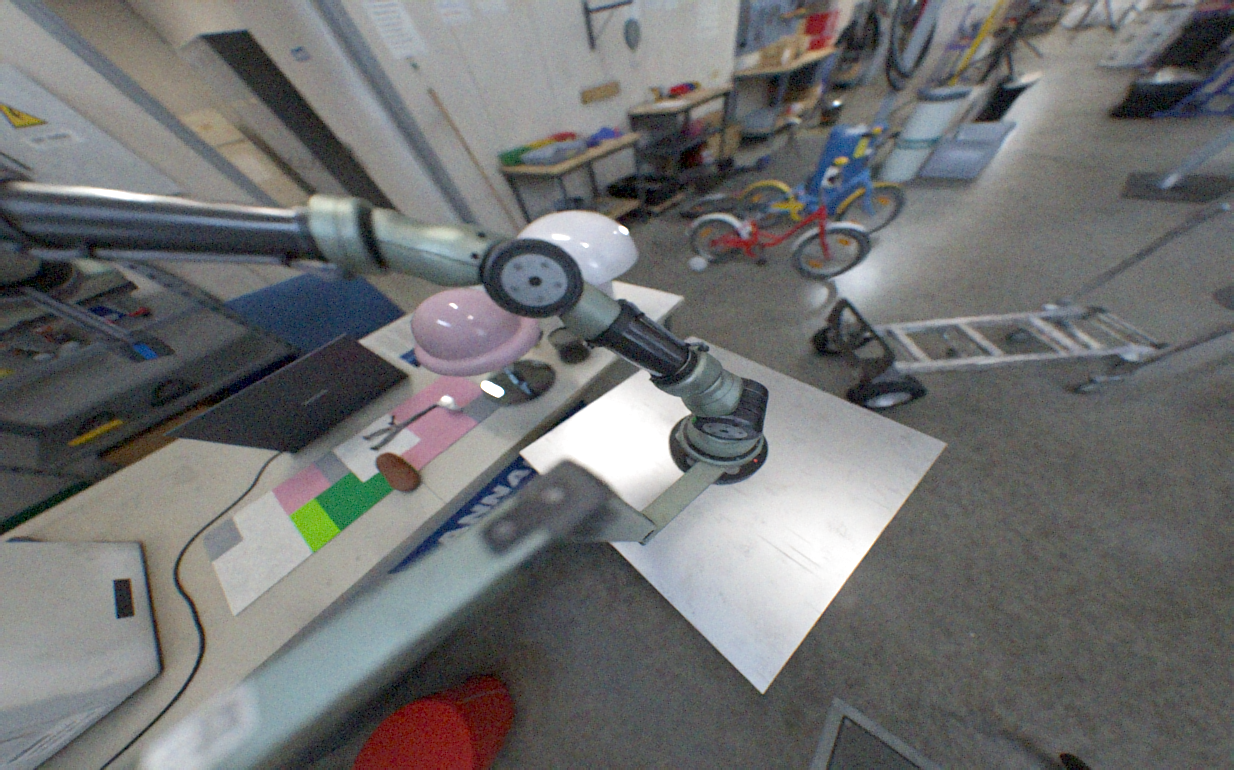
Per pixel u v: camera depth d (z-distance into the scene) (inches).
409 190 90.62
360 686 4.00
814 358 63.10
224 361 61.49
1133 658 31.48
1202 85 109.37
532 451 25.13
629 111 110.12
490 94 77.99
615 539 8.85
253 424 24.15
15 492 55.71
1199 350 53.01
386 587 4.59
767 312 74.51
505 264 8.55
